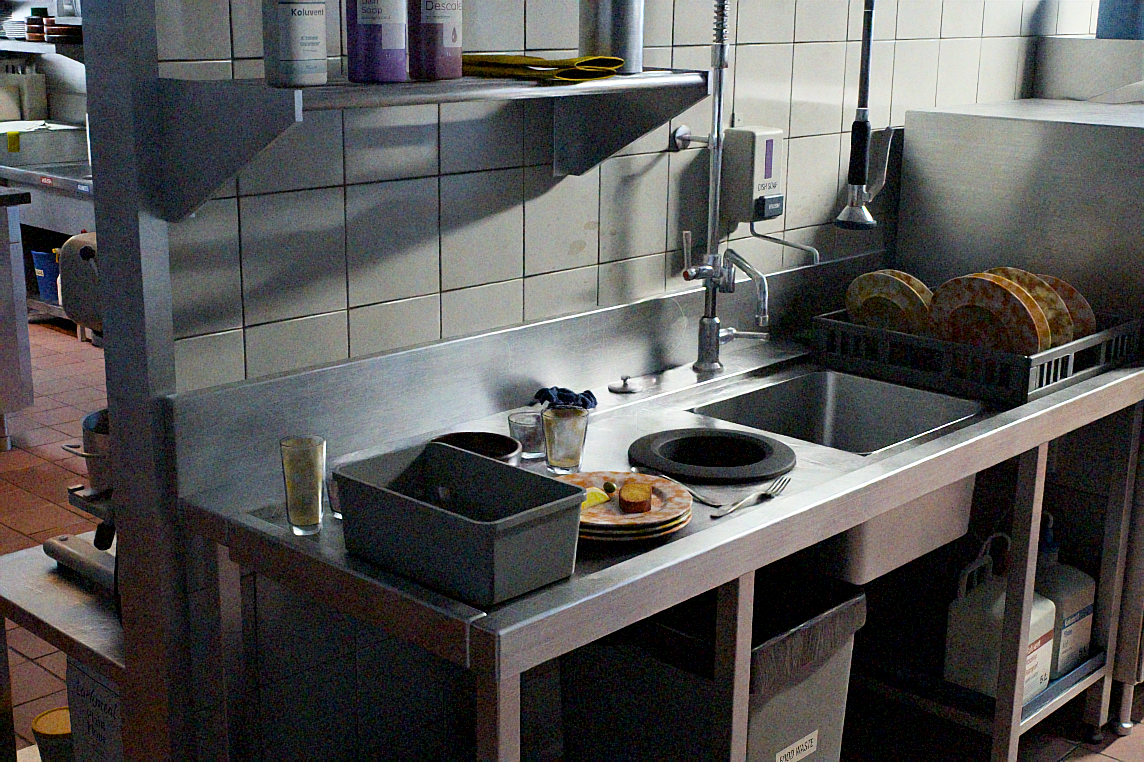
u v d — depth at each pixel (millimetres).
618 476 2315
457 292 2640
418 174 2524
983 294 2901
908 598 3630
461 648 1854
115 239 2210
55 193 6888
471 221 2633
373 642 2650
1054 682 3230
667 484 2279
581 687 2620
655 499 2238
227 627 2307
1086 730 3457
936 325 3020
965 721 3105
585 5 2465
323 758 2614
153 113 2141
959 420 2785
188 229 2221
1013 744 3045
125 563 2364
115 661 2459
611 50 2462
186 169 2122
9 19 8057
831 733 2609
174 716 2364
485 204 2650
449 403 2631
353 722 2651
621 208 2915
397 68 2143
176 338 2241
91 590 2743
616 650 2539
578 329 2841
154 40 2121
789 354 3192
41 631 2623
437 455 2198
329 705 2602
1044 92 4016
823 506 2286
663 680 2475
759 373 3089
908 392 3009
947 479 2562
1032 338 2880
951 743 3392
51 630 2595
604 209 2880
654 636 2453
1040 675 3150
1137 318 3209
